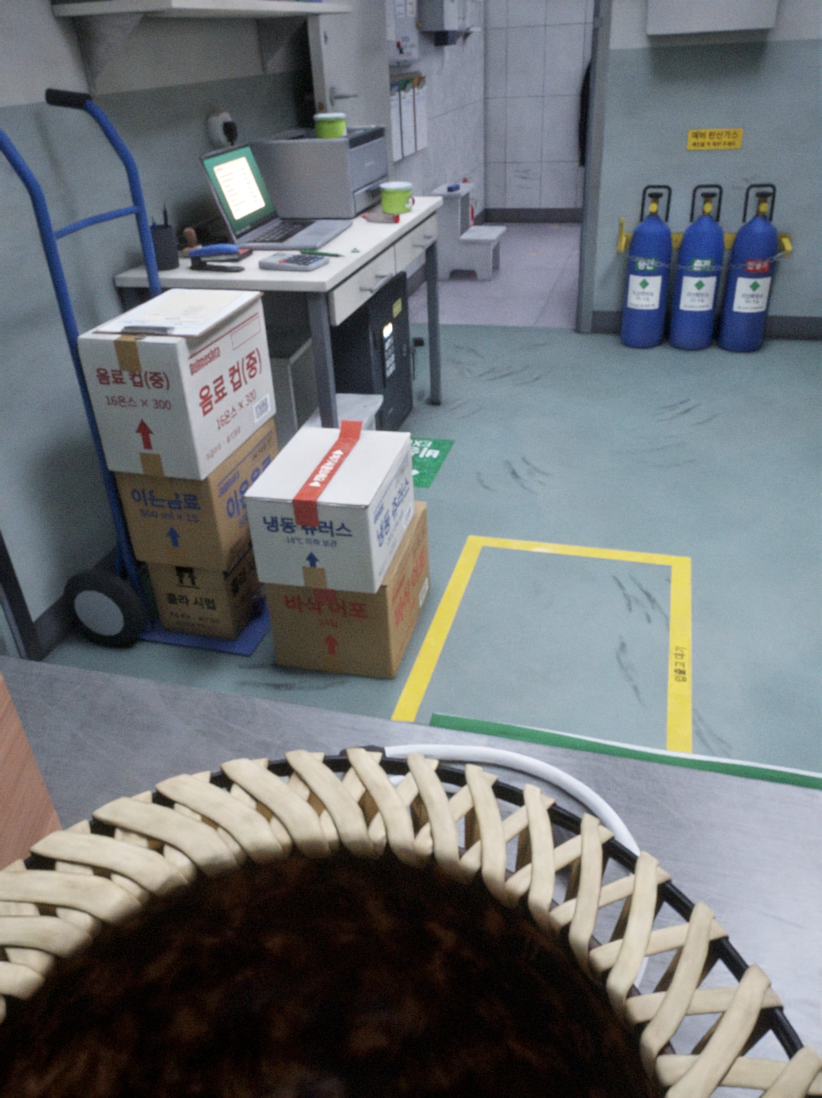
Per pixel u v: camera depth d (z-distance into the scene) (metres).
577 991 0.166
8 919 0.165
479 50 5.385
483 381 3.304
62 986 0.168
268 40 2.591
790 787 0.412
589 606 1.984
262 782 0.193
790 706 1.663
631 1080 0.155
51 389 1.849
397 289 2.765
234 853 0.177
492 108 5.675
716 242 3.271
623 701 1.700
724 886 0.366
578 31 5.313
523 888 0.166
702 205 3.379
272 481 1.639
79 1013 0.174
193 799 0.190
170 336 1.553
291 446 1.776
